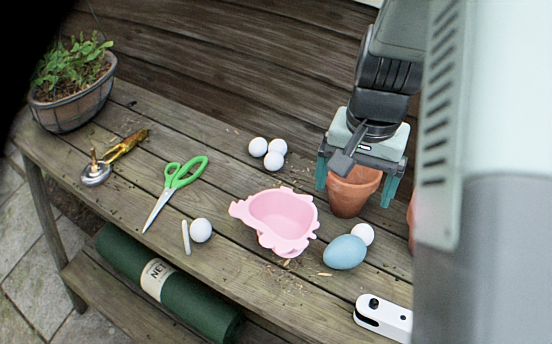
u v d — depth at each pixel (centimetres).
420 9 31.7
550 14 13.8
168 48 84.4
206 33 80.3
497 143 14.1
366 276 81.0
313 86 87.6
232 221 76.2
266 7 74.6
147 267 104.0
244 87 89.6
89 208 139.5
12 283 102.2
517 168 14.4
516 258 14.9
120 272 108.7
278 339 121.4
